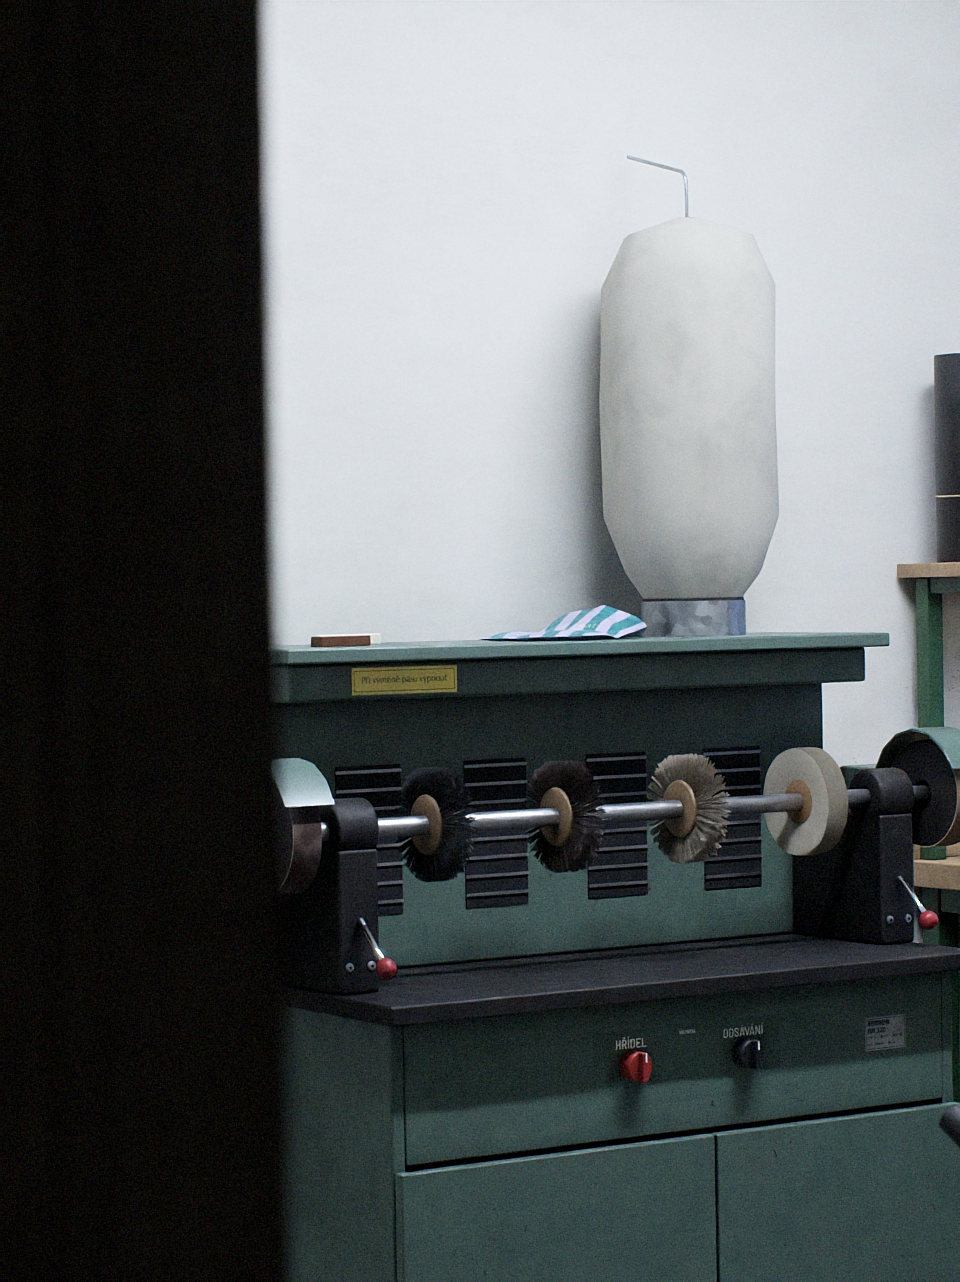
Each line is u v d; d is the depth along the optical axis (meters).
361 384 4.567
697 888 4.634
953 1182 4.474
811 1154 4.343
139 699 0.574
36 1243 0.564
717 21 4.892
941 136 5.126
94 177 0.569
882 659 5.068
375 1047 4.046
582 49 4.763
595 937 4.541
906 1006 4.453
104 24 0.570
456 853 4.155
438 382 4.634
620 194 4.800
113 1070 0.572
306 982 4.160
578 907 4.526
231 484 0.584
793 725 4.724
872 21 5.051
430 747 4.396
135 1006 0.574
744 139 4.920
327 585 4.539
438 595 4.636
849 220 5.029
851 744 5.036
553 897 4.503
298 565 4.515
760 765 4.693
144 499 0.574
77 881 0.568
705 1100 4.273
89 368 0.569
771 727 4.703
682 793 4.397
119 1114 0.573
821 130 4.999
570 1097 4.159
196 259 0.580
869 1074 4.419
